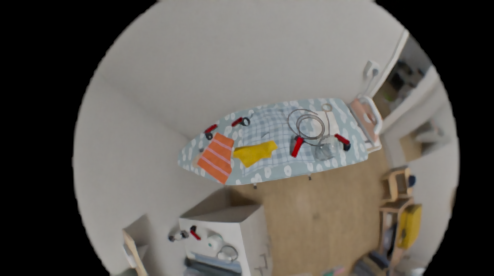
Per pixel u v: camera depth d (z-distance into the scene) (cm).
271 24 16.4
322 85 45.6
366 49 16.3
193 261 40.1
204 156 48.8
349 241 90.9
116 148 16.5
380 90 142.0
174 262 30.0
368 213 95.7
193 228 43.2
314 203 114.6
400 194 67.5
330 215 107.2
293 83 45.2
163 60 16.7
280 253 103.0
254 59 31.0
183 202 59.3
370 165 112.1
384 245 60.6
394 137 85.4
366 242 82.7
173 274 23.3
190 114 52.6
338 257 86.8
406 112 46.9
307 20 13.3
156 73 19.8
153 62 14.4
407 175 58.1
